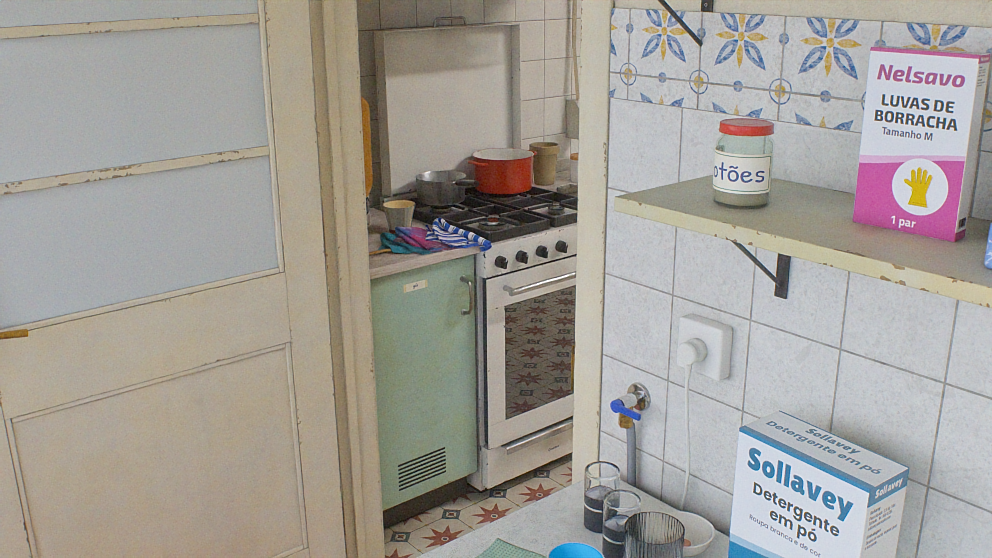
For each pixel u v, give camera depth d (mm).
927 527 1250
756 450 1239
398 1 3202
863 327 1265
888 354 1245
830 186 1260
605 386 1687
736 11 1330
